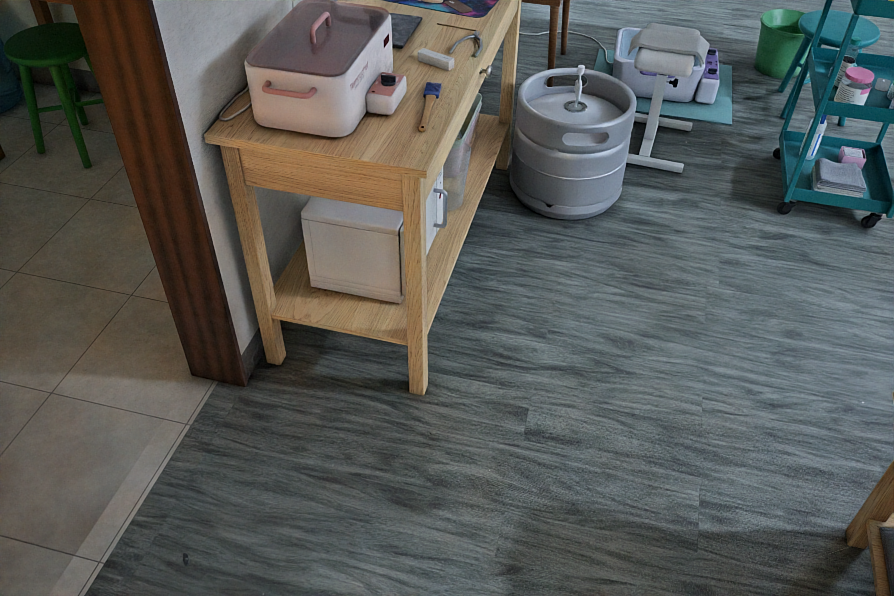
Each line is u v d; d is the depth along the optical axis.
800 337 2.328
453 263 2.240
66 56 2.647
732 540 1.842
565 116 2.589
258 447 2.009
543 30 3.808
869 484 1.960
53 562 1.773
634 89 3.303
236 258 1.970
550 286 2.472
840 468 1.993
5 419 2.060
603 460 1.999
